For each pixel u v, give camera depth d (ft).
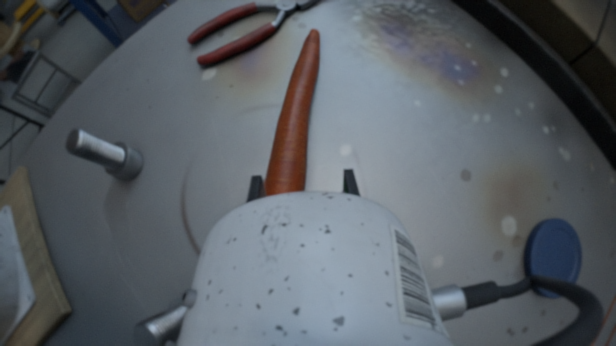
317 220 0.207
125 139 0.648
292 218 0.210
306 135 0.564
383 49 0.676
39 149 0.666
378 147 0.610
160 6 3.705
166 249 0.573
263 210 0.225
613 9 0.475
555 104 0.625
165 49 0.717
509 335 0.488
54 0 4.150
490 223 0.556
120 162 0.556
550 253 0.501
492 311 0.507
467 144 0.604
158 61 0.706
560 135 0.600
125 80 0.699
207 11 0.747
